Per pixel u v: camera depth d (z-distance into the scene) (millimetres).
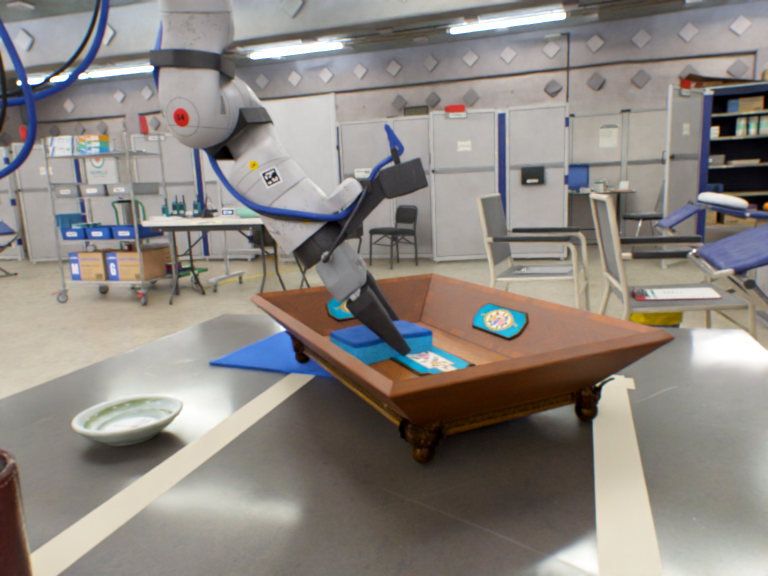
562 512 414
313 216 623
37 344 4102
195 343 920
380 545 385
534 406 536
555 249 7035
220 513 432
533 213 7035
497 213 3647
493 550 375
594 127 8018
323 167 5554
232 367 786
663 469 469
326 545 388
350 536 396
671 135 5862
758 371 684
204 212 5244
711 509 412
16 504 294
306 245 645
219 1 585
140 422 589
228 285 6277
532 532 392
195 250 8556
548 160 6884
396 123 7365
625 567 355
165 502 452
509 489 447
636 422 558
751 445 504
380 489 455
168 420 558
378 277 6365
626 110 7852
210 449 539
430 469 483
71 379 768
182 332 996
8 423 628
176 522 424
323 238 644
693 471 464
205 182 8368
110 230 5413
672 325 2893
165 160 8277
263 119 651
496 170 7061
